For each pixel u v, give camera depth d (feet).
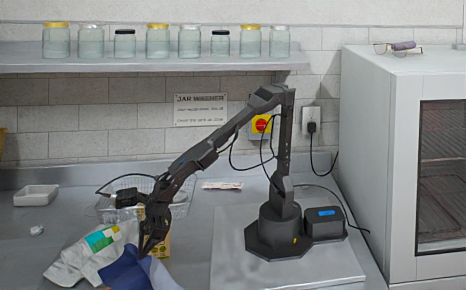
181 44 4.791
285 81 5.073
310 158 5.104
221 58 4.371
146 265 2.988
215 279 3.108
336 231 3.662
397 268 3.366
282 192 3.622
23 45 4.451
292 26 5.063
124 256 3.255
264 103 3.380
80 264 3.163
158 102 4.772
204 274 3.224
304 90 5.126
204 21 4.861
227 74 4.925
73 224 3.838
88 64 3.859
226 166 4.894
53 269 3.104
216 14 4.887
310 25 5.109
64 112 4.569
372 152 3.834
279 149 3.683
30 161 4.513
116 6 4.656
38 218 3.917
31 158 4.514
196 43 4.826
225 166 4.891
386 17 5.330
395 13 5.354
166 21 4.772
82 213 4.027
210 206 4.234
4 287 3.015
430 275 3.430
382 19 5.319
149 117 4.756
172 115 4.808
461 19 5.551
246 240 3.560
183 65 4.037
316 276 3.176
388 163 3.467
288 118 3.603
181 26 4.300
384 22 5.326
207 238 3.690
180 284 3.106
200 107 4.863
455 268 3.476
